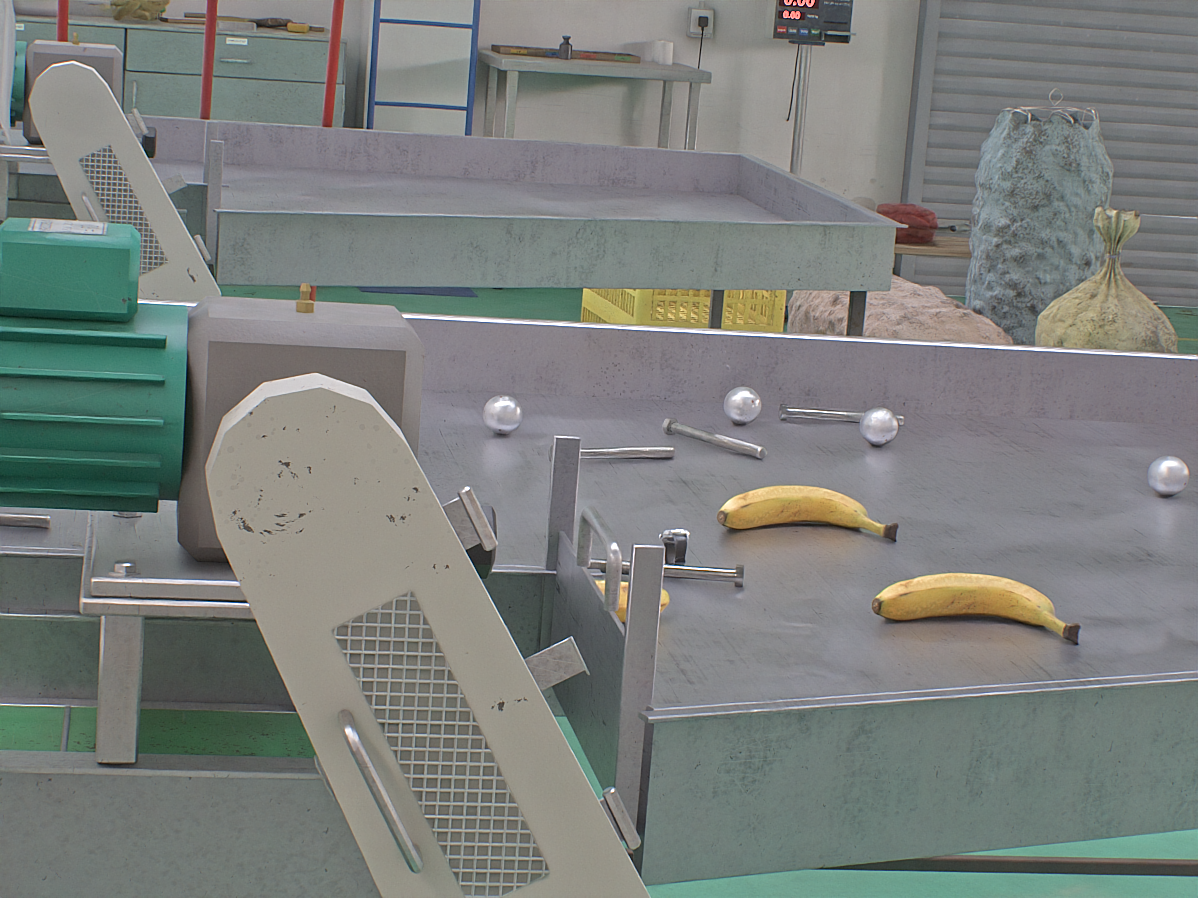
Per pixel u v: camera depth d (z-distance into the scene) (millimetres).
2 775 1660
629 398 3271
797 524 2651
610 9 10255
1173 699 1877
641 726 1704
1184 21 10687
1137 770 1876
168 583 1602
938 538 2638
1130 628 2344
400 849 1541
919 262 10629
